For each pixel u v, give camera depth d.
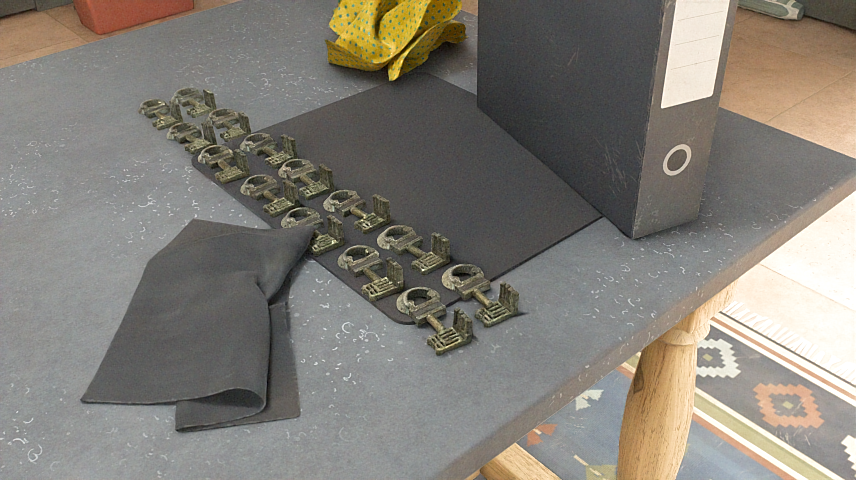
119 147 0.880
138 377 0.598
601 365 0.615
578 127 0.749
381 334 0.632
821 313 1.829
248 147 0.856
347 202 0.764
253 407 0.570
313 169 0.813
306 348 0.621
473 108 0.928
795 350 1.736
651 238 0.726
